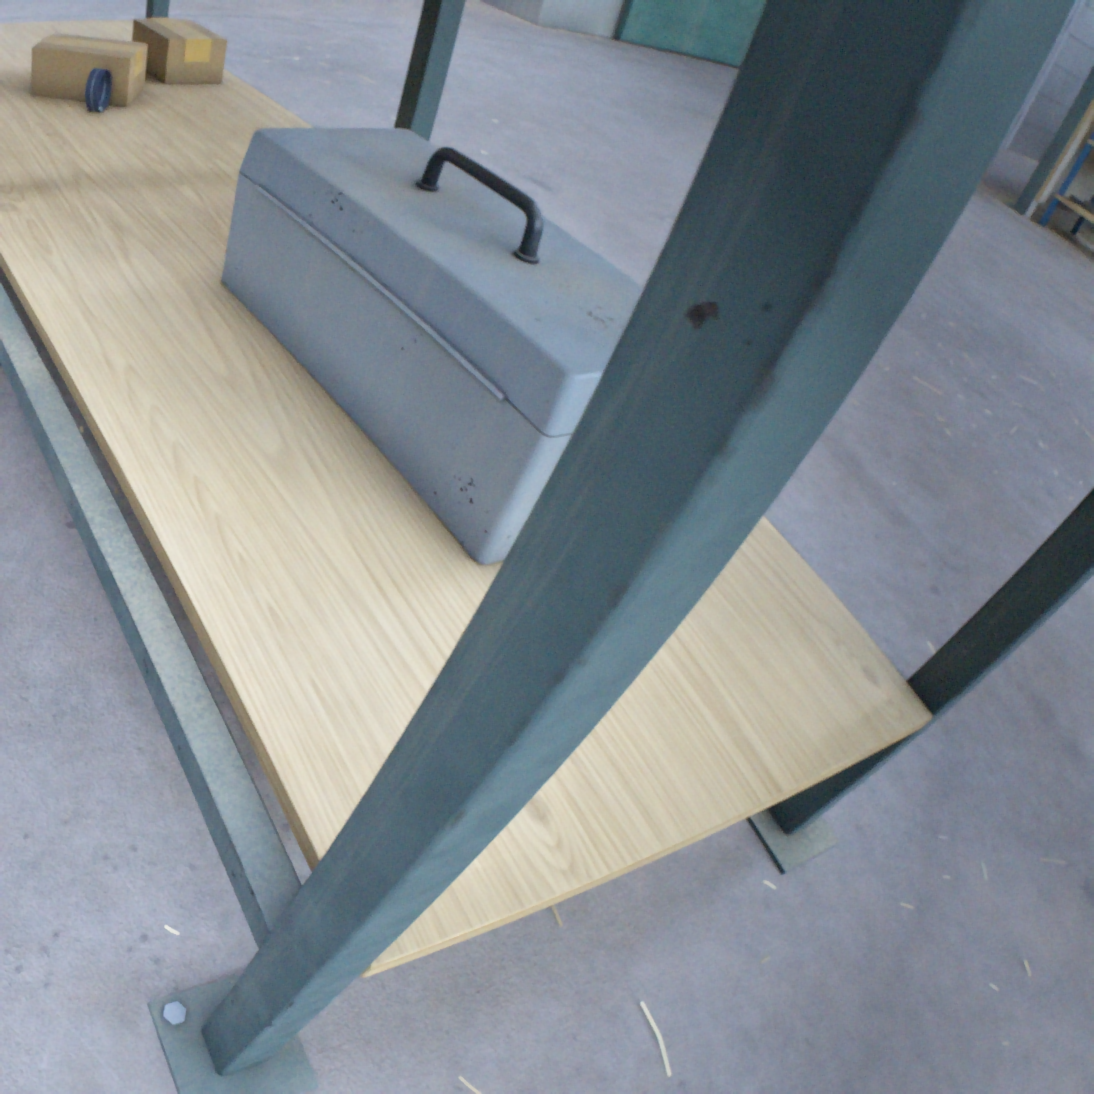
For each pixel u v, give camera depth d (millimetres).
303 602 592
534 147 1877
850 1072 562
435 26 898
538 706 227
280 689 547
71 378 752
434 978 644
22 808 740
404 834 309
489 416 561
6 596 885
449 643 571
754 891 675
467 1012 625
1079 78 3458
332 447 698
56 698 809
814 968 624
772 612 597
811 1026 592
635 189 1767
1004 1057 546
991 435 1219
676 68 2947
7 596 885
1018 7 75
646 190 1774
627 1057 593
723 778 502
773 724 529
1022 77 85
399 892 326
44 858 712
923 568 958
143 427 708
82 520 677
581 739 254
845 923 648
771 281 129
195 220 963
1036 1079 527
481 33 2777
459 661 259
